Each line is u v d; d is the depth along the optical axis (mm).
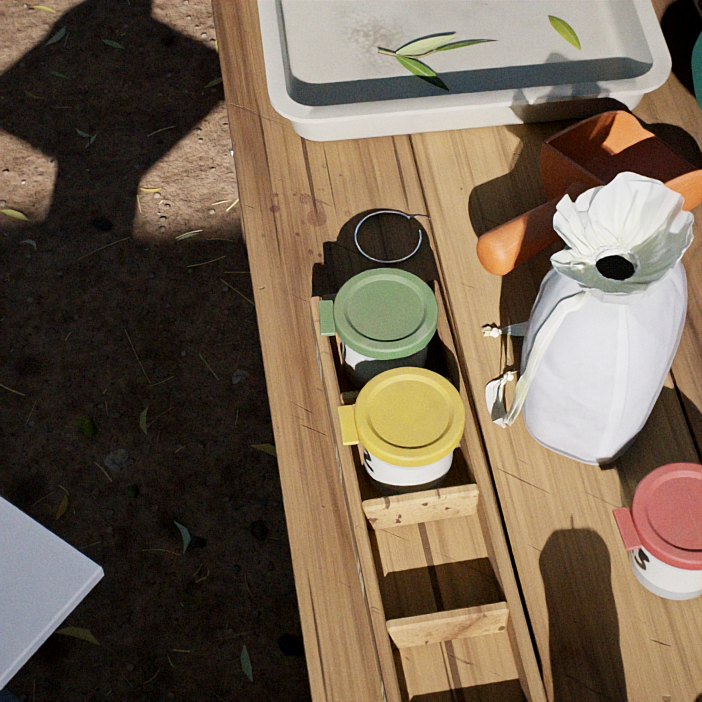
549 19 1237
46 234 2251
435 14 1244
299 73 1204
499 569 904
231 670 1833
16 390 2083
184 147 2355
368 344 962
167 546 1935
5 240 2245
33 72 2457
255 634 1861
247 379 2088
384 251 1098
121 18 2534
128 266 2213
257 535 1939
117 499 1976
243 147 1162
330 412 982
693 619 922
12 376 2097
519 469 987
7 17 2538
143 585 1902
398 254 1096
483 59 1211
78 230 2256
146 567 1917
